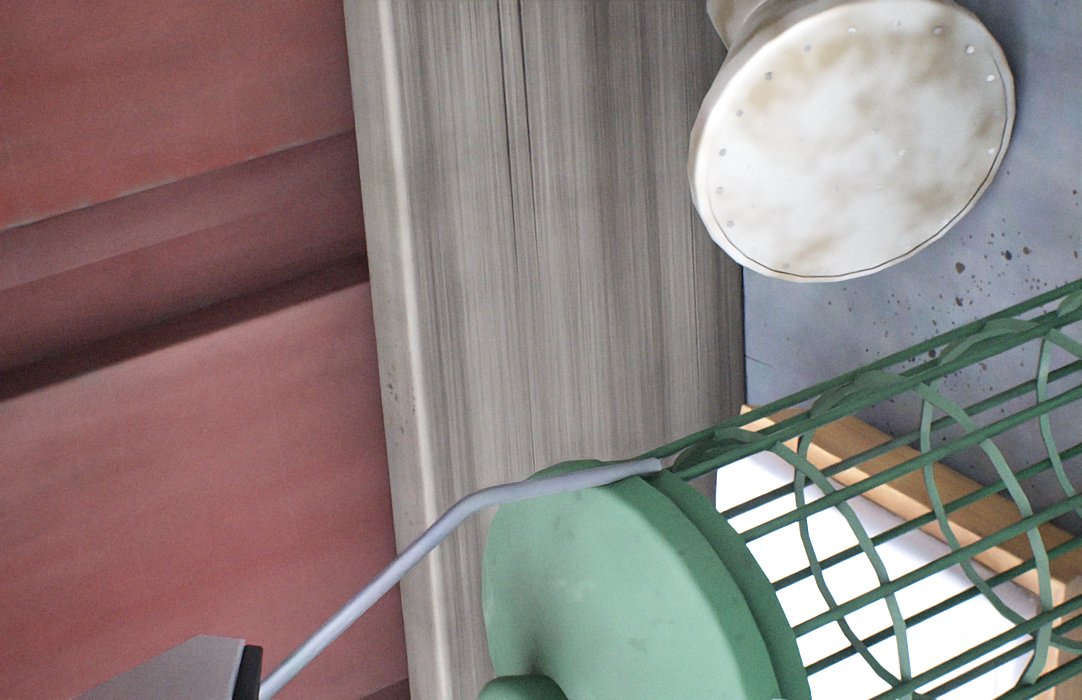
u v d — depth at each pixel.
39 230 0.644
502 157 0.670
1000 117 0.619
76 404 0.646
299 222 0.692
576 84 0.678
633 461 0.463
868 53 0.592
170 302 0.675
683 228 0.718
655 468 0.464
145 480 0.665
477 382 0.688
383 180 0.658
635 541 0.451
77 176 0.626
